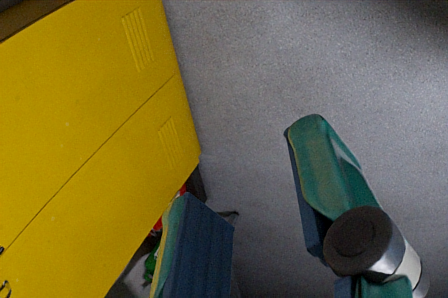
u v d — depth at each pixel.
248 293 2.567
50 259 0.976
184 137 1.560
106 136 1.133
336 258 0.066
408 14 0.979
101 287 1.195
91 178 1.098
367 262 0.061
